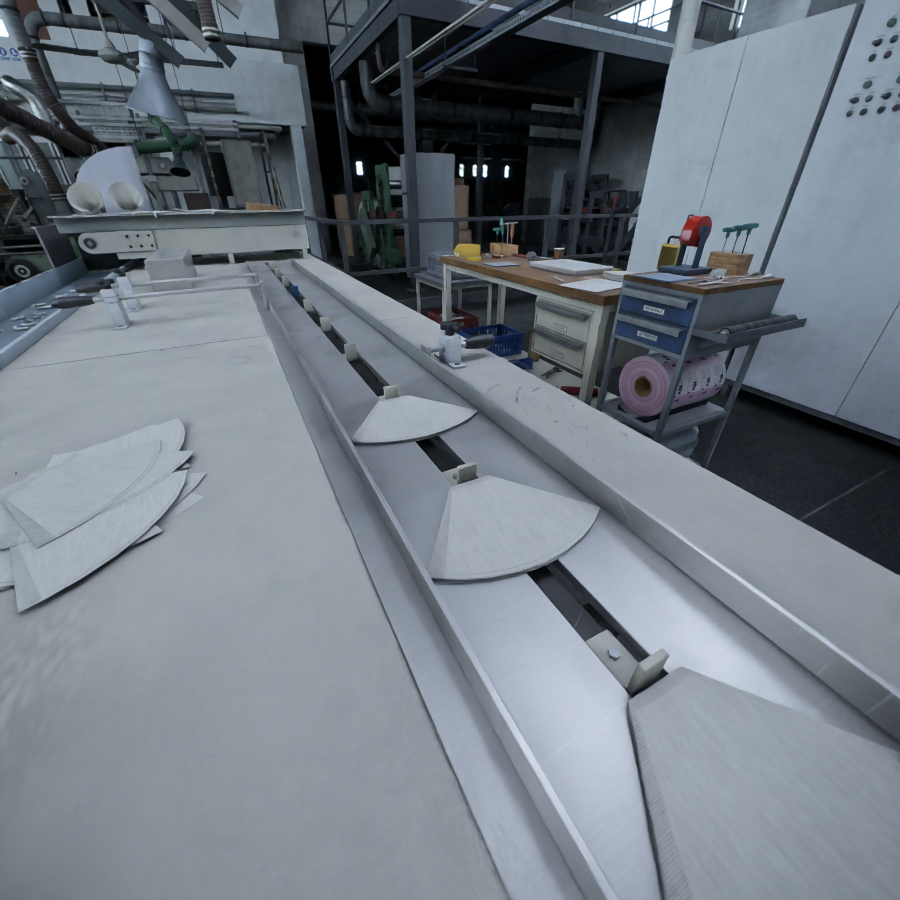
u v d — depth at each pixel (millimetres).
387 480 460
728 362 2779
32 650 286
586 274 2110
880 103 1829
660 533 354
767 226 2346
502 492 430
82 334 985
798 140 2123
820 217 2124
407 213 6194
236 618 308
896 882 180
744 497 429
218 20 7262
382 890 185
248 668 275
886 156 1856
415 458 498
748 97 2268
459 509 407
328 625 303
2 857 193
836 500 1854
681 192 2734
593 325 1778
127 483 443
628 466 480
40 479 451
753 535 380
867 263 2007
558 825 188
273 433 554
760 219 2368
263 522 401
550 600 337
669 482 453
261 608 316
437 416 581
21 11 6266
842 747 227
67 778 221
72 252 2033
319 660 280
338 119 7358
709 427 2456
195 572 347
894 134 1816
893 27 1734
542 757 230
